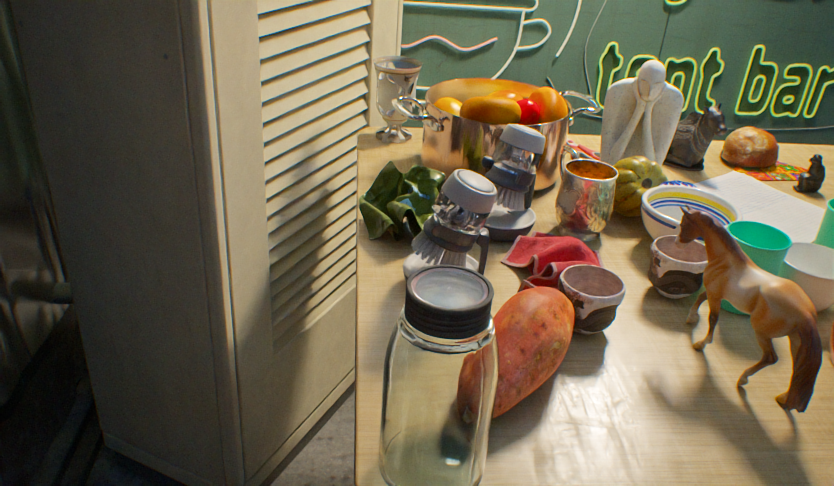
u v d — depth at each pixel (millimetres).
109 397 1447
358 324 827
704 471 667
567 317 749
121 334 1332
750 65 2087
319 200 1393
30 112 3362
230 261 1162
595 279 857
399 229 981
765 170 1332
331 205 1427
